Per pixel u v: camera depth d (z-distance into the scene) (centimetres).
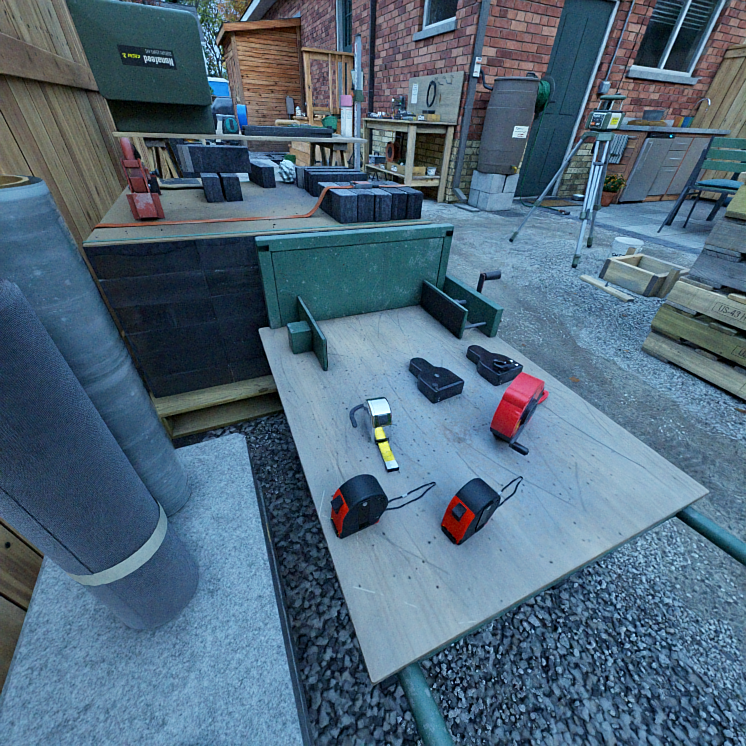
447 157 425.9
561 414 68.1
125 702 37.8
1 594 52.2
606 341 175.2
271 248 78.4
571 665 70.1
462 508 43.4
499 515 50.0
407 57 465.9
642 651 71.9
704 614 78.2
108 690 38.5
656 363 161.7
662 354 162.8
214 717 37.1
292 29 815.1
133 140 251.8
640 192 499.5
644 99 485.3
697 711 65.5
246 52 806.1
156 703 37.8
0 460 23.2
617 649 72.5
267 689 39.1
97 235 86.6
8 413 22.2
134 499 33.3
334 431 61.9
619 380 149.4
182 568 42.8
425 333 91.8
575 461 58.7
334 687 65.8
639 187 492.9
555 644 72.8
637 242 270.9
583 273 258.4
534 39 382.5
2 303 21.0
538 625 75.2
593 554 46.0
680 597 80.9
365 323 94.9
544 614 77.1
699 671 70.2
